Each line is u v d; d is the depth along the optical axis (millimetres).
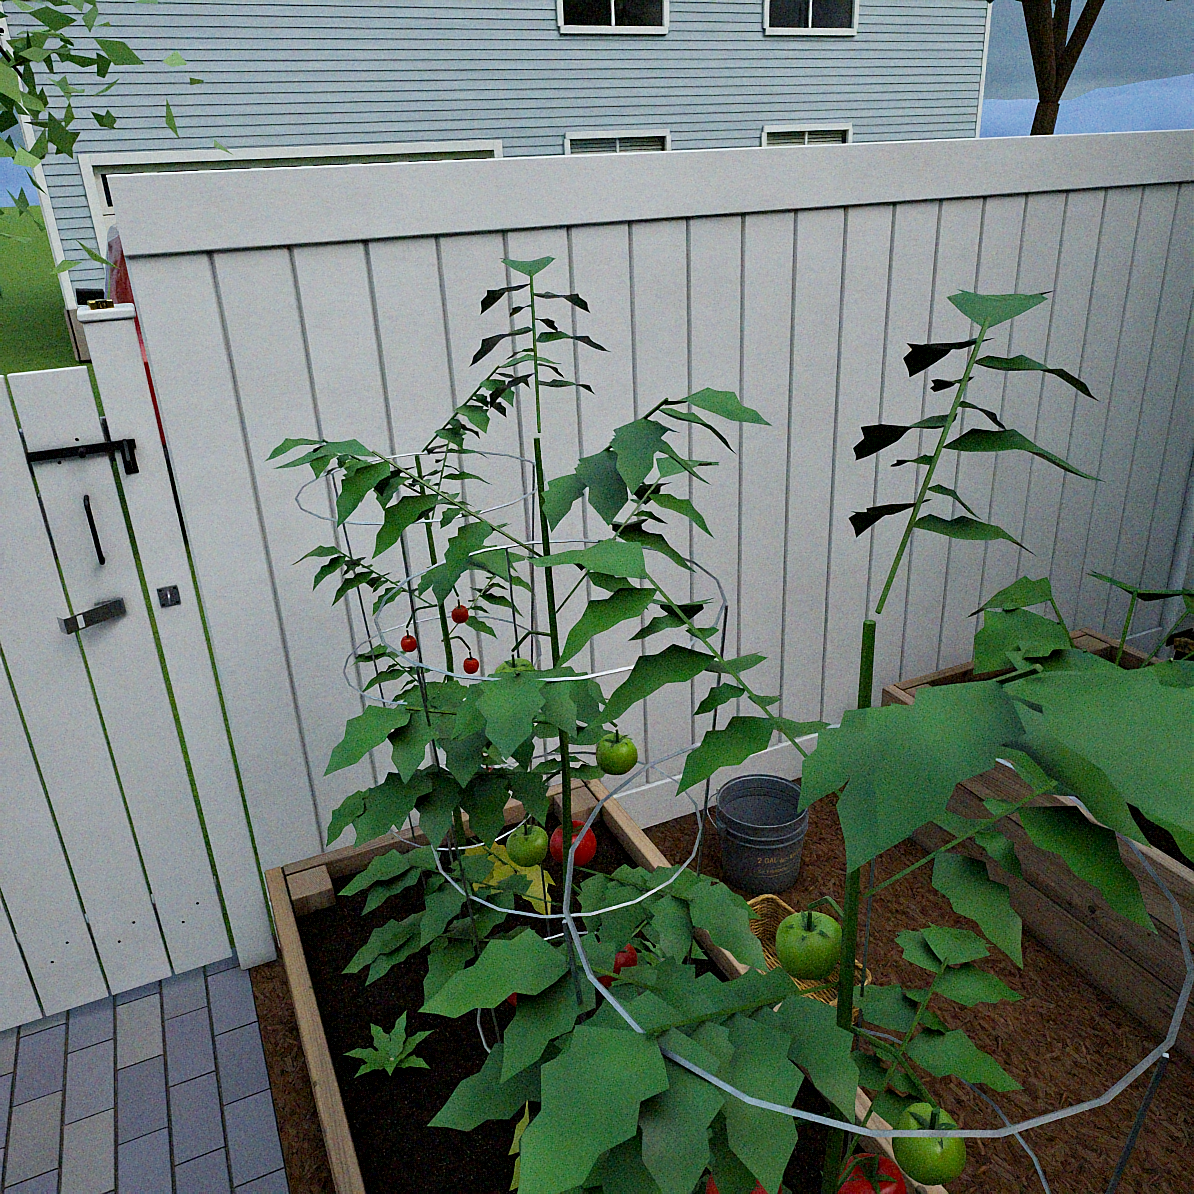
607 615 752
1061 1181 1864
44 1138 2055
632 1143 726
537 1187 519
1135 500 3277
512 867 1823
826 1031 661
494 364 2195
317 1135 2029
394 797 1081
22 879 2160
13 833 2118
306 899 2094
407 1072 1718
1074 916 2316
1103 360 2991
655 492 1333
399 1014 1840
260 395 2010
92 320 1846
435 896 1356
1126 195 2804
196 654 2147
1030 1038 2169
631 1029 613
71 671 2054
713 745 714
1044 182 2651
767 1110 582
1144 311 2993
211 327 1929
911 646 3065
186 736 2201
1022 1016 2225
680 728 2785
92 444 1915
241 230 1883
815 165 2347
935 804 430
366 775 2413
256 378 1996
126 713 2131
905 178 2464
